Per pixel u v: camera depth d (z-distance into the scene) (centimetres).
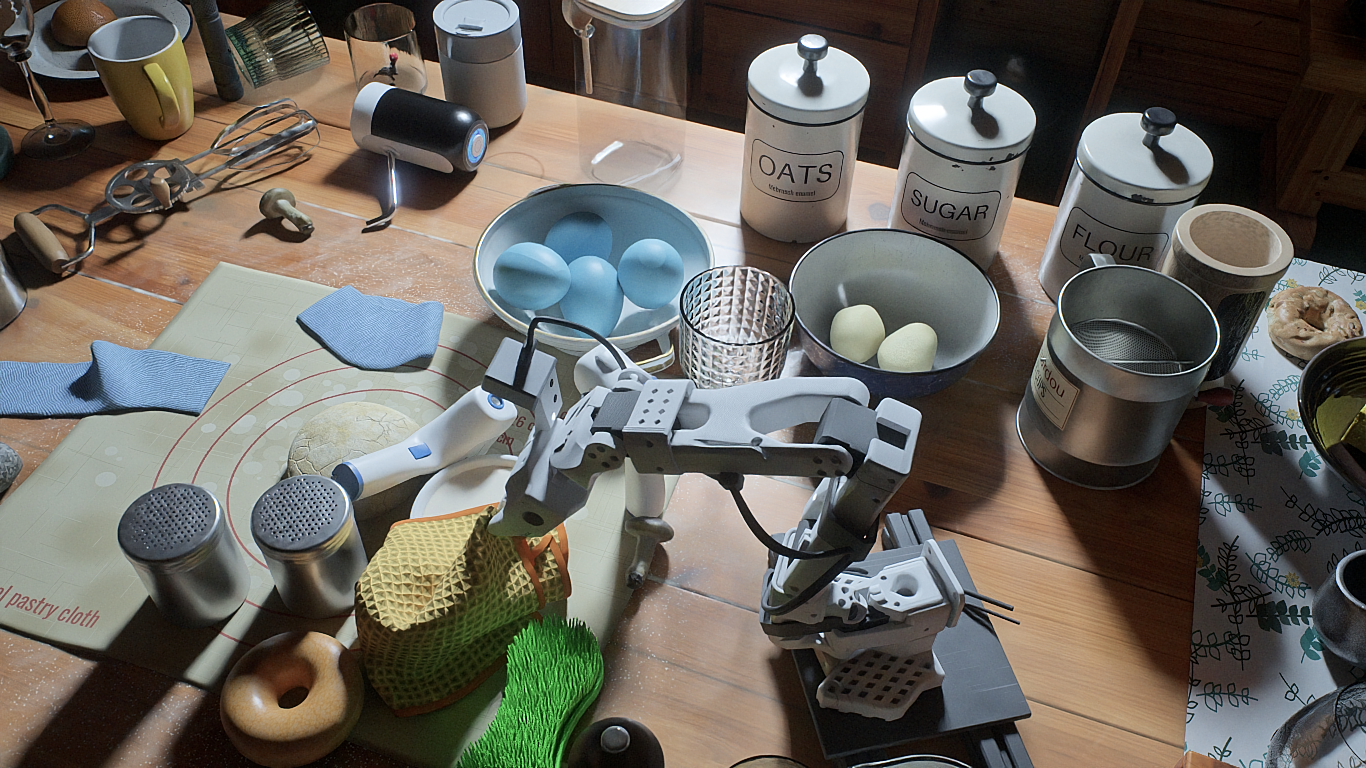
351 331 104.2
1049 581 89.6
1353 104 230.1
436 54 287.1
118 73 115.7
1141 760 79.9
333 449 90.9
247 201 117.4
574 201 109.9
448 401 100.0
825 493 69.3
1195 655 85.4
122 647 83.1
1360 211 266.3
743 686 82.8
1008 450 98.3
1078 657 85.2
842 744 76.2
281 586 82.9
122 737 78.9
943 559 76.3
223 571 82.1
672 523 92.2
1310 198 247.1
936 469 96.7
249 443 96.2
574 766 61.7
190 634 84.1
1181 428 100.6
